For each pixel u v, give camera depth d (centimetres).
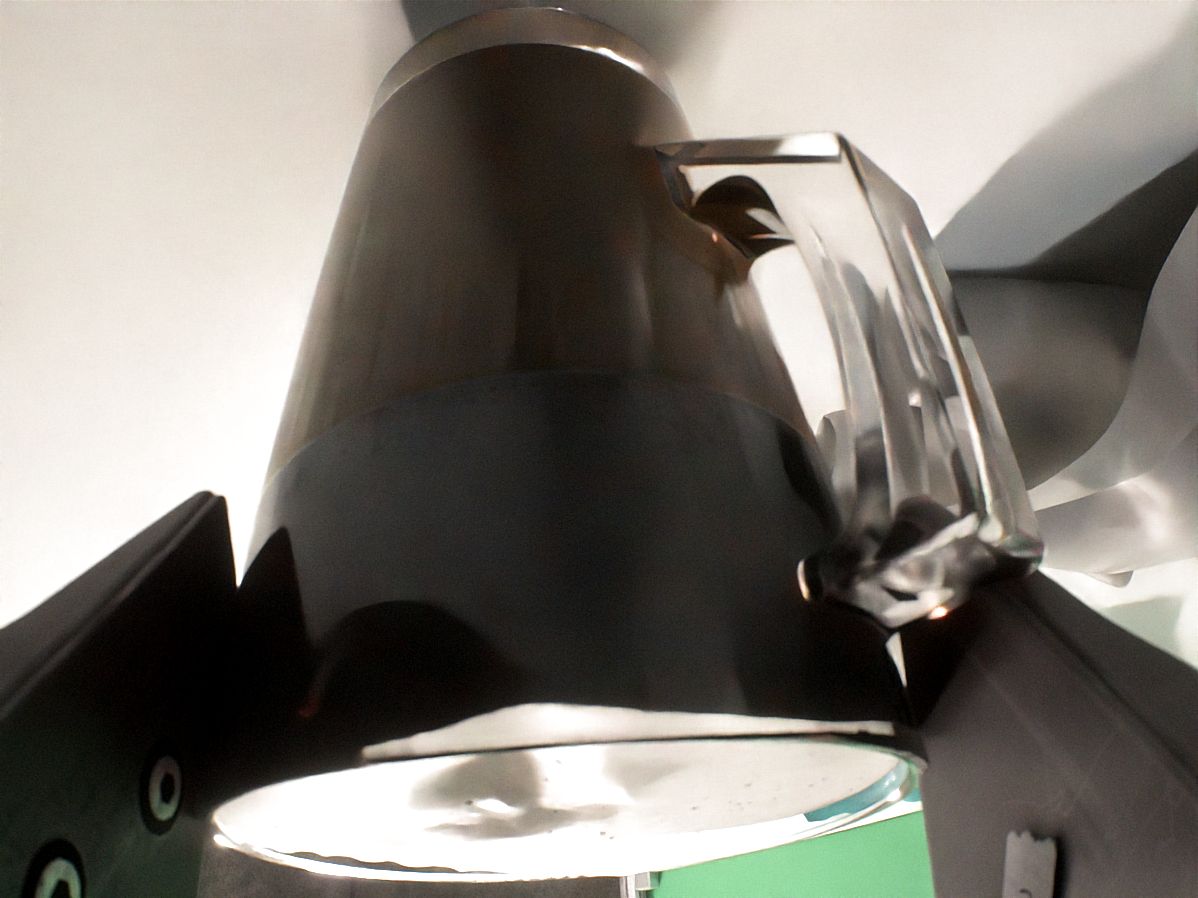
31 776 5.4
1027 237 18.2
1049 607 6.7
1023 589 7.0
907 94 15.0
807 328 20.2
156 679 7.3
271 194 15.7
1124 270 19.2
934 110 15.3
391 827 9.4
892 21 13.7
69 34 12.4
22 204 15.0
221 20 12.7
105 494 23.5
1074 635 6.3
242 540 26.2
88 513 24.3
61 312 17.5
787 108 15.2
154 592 7.3
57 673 5.8
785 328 20.2
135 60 13.0
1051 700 6.3
